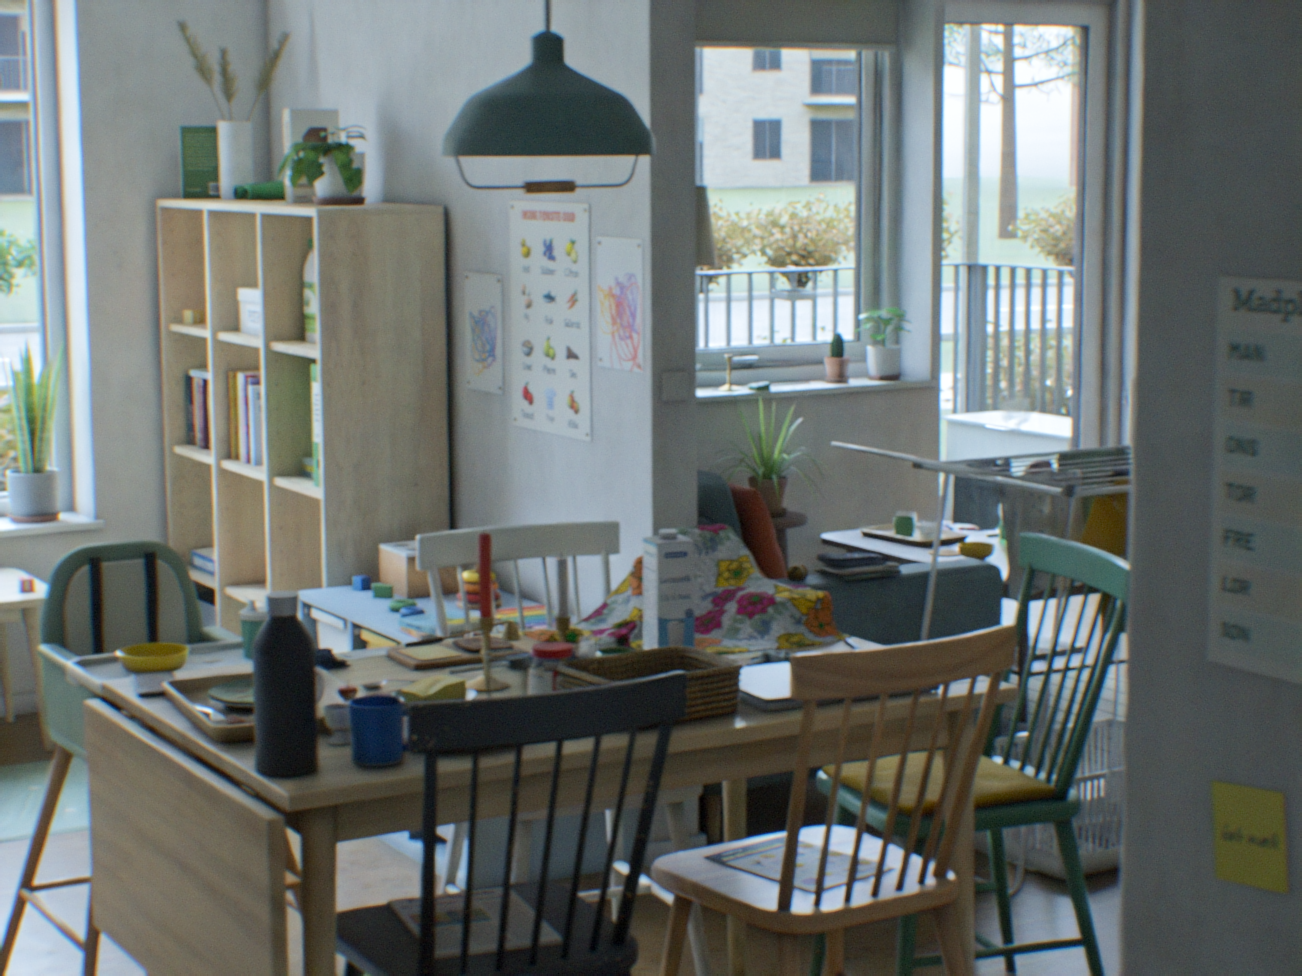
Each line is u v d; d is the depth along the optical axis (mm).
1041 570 4683
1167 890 1896
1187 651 1855
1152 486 1875
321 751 3643
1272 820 1787
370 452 6173
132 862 3953
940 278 8548
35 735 6809
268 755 3492
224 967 3601
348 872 5519
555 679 3896
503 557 4834
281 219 6390
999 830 4732
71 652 4672
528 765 3595
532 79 3874
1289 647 1758
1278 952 1795
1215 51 1779
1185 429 1838
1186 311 1827
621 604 4555
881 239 8683
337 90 6776
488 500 6147
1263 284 1752
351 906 5274
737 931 4772
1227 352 1790
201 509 7211
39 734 6820
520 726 3357
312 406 6264
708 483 5760
